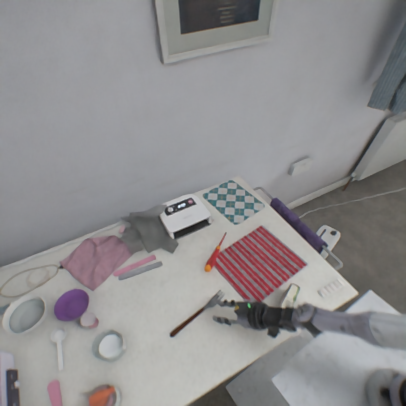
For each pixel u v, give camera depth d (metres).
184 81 0.828
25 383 0.647
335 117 1.384
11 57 0.587
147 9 0.643
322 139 1.483
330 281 0.802
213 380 0.639
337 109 1.339
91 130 0.799
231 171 1.291
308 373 0.641
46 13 0.562
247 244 0.897
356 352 0.669
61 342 0.698
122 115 0.811
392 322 0.379
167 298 0.781
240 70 0.896
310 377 0.635
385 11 1.015
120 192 1.040
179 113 0.905
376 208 1.958
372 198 2.027
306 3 0.833
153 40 0.700
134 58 0.710
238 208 1.011
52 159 0.806
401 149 1.932
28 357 0.685
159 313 0.752
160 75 0.777
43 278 0.837
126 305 0.770
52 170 0.833
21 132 0.709
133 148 0.919
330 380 0.630
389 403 0.563
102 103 0.756
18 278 0.840
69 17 0.585
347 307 1.473
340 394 0.611
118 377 0.649
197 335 0.709
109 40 0.652
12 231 0.929
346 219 1.896
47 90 0.667
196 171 1.167
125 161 0.943
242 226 0.954
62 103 0.705
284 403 1.181
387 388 0.579
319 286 0.793
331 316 0.459
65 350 0.694
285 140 1.319
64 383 0.644
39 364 0.674
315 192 1.962
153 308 0.762
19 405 0.605
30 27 0.566
